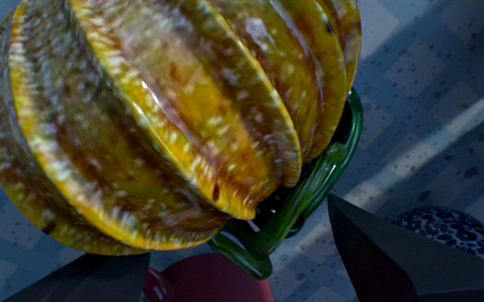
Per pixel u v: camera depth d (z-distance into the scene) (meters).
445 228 0.263
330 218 0.190
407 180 0.292
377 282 0.143
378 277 0.141
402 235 0.141
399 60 0.251
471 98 0.271
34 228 0.262
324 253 0.310
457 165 0.293
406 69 0.254
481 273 0.115
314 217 0.294
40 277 0.279
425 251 0.129
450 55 0.255
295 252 0.305
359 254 0.155
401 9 0.237
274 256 0.304
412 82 0.259
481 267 0.117
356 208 0.169
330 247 0.308
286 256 0.306
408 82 0.258
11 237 0.262
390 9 0.236
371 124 0.267
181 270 0.283
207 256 0.289
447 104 0.270
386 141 0.275
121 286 0.163
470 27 0.248
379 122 0.268
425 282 0.115
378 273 0.140
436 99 0.267
